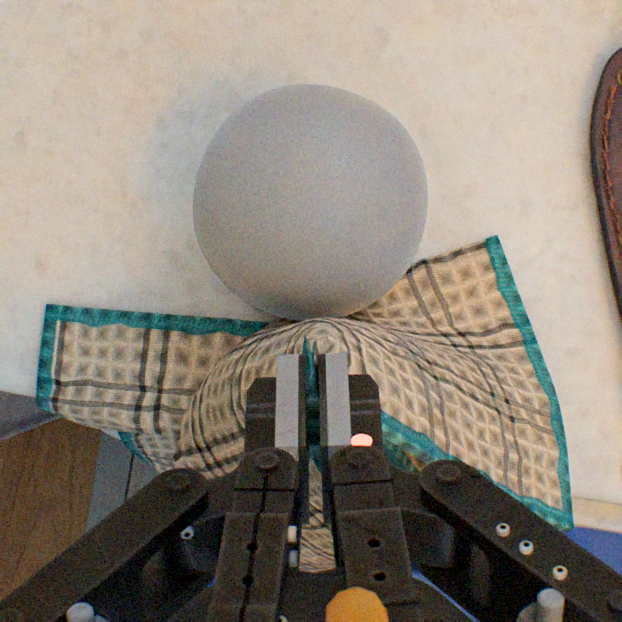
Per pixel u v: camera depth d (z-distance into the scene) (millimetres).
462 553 281
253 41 438
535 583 254
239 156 376
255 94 438
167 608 276
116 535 265
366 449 286
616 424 435
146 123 439
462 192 436
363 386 313
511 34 435
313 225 368
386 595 242
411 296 431
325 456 291
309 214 368
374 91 437
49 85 440
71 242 440
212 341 434
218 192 379
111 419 441
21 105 440
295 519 286
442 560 281
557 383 435
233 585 246
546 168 435
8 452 1364
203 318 434
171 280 439
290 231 370
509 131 435
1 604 250
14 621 244
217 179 380
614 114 425
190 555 280
